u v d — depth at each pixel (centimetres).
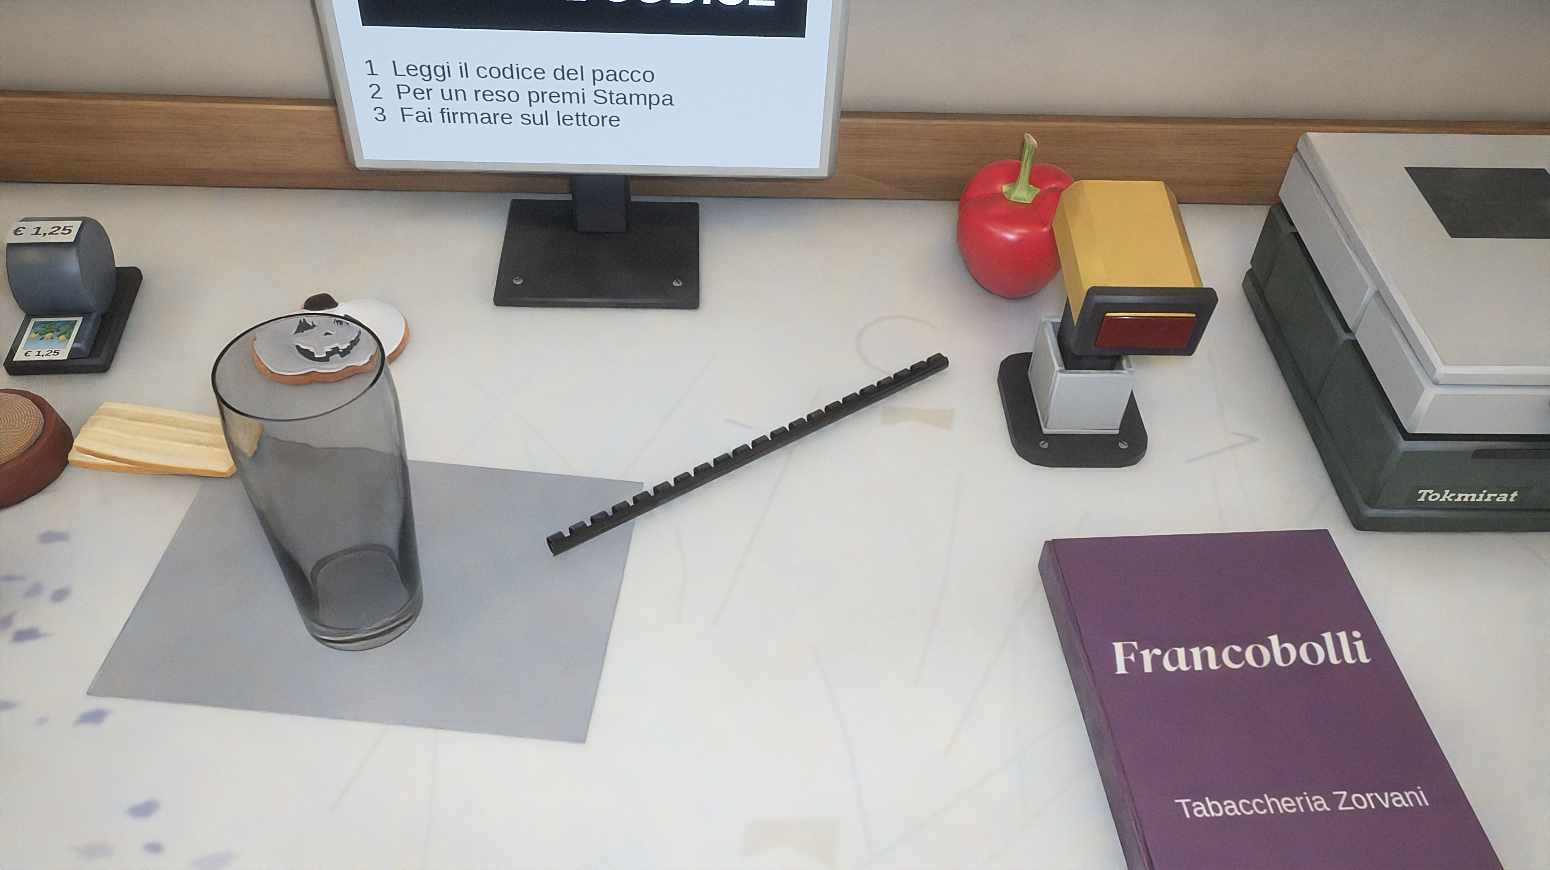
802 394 87.2
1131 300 70.8
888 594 75.6
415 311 91.4
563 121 87.2
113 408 80.8
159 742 66.8
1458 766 69.3
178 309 90.4
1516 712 71.9
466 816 64.7
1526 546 80.5
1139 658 70.2
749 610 74.3
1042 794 66.9
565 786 66.0
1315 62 98.5
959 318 93.5
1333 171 85.0
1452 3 95.7
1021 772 67.8
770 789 66.4
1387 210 82.1
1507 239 80.4
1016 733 69.4
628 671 71.1
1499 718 71.5
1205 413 87.6
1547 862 65.7
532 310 92.0
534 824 64.5
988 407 87.1
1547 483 77.9
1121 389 81.9
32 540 75.7
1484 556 79.8
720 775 66.9
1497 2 95.8
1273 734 67.3
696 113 87.1
